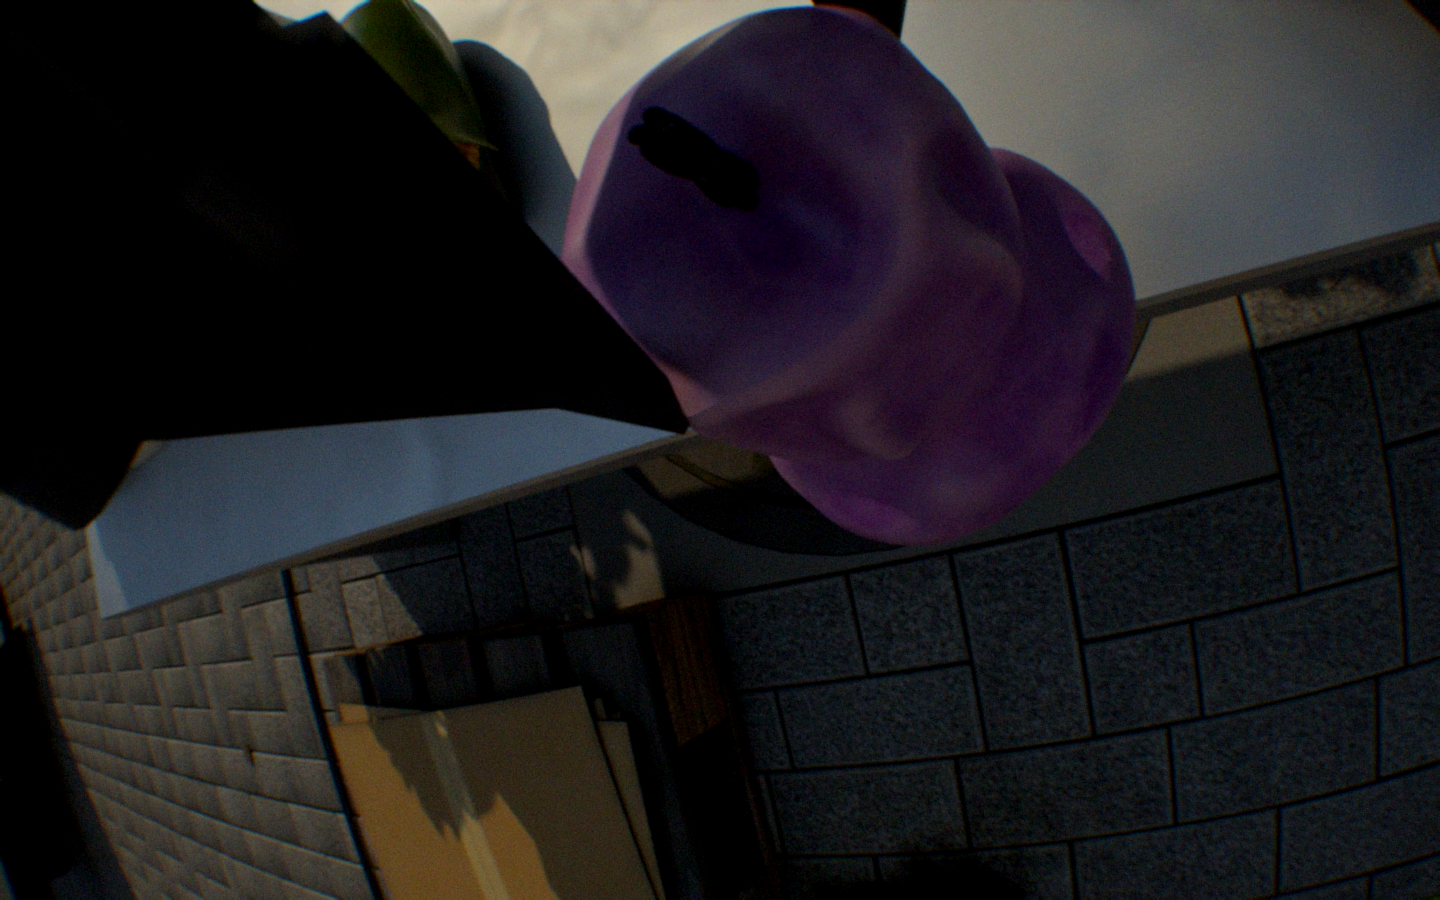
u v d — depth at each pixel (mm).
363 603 1244
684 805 776
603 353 76
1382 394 549
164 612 1764
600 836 796
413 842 971
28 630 3123
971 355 132
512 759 851
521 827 856
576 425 316
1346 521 573
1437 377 516
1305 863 586
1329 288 569
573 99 309
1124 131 209
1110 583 693
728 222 108
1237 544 630
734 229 107
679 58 110
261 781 1541
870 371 109
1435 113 154
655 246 110
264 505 448
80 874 3444
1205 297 218
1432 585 525
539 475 327
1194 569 652
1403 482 541
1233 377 625
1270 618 614
